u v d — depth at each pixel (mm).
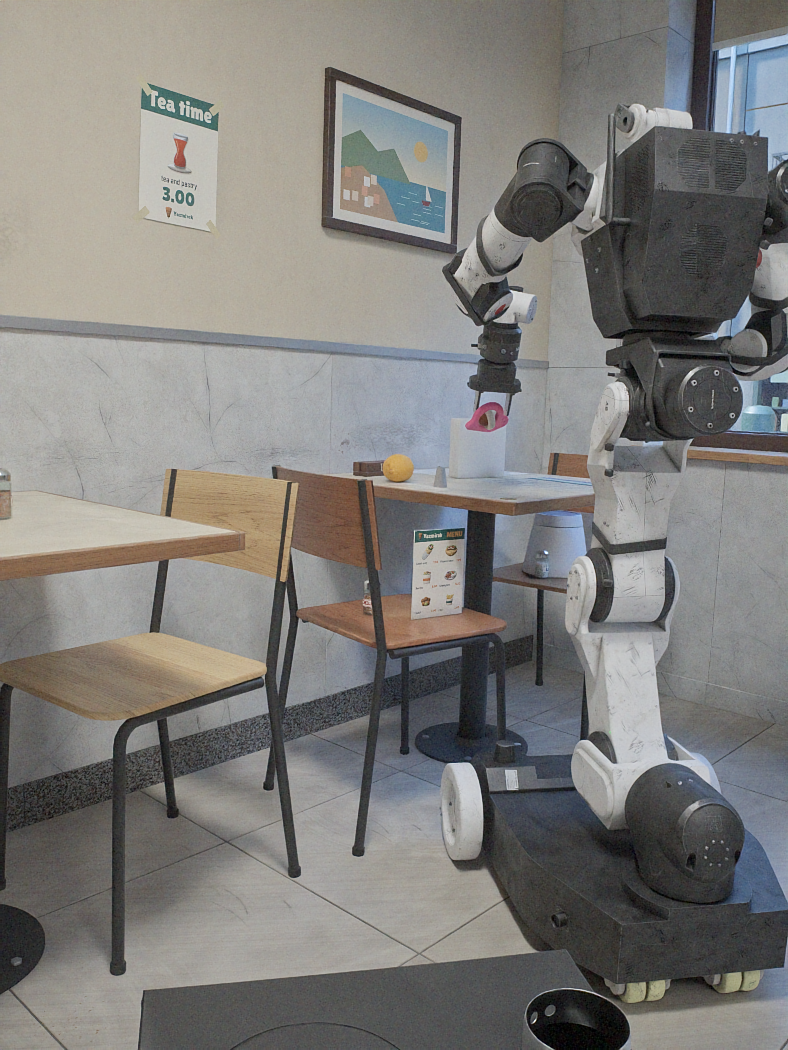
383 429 2687
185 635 2254
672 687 3024
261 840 1969
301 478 1974
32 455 1912
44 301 1891
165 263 2090
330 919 1678
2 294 1824
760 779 2366
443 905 1736
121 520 1510
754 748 2583
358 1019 774
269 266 2310
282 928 1643
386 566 2766
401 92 2578
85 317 1962
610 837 1674
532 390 3221
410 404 2761
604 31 3004
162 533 1387
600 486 1709
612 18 2980
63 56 1854
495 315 1798
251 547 1806
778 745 2610
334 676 2657
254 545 1800
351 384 2571
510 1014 786
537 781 1871
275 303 2338
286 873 1835
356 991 811
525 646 3364
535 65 3019
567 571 2677
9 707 1693
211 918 1666
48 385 1919
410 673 2896
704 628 2939
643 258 1446
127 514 1584
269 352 2343
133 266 2031
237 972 1511
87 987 1455
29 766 1986
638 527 1669
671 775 1507
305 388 2447
